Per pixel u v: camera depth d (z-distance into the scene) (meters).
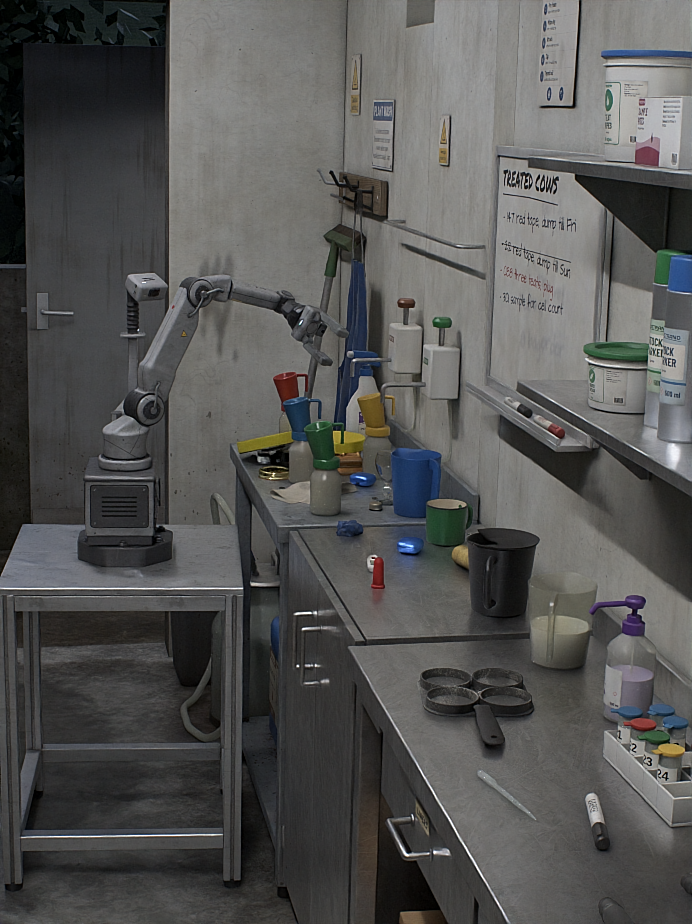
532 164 2.431
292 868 3.393
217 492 5.070
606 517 2.684
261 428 5.050
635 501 2.551
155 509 3.604
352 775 2.721
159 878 3.675
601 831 1.924
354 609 2.823
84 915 3.495
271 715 4.206
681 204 2.345
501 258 3.210
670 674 2.376
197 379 4.974
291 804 3.389
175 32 4.723
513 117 3.161
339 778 2.831
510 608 2.791
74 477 6.172
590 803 2.008
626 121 2.161
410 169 4.038
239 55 4.775
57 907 3.526
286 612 3.440
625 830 1.969
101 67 5.847
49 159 5.882
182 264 4.884
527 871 1.856
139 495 3.582
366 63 4.547
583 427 2.226
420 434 3.985
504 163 3.176
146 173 5.969
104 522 3.589
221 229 4.883
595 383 2.284
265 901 3.582
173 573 3.570
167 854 3.796
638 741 2.111
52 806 4.038
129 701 4.771
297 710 3.288
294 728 3.330
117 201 5.970
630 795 2.072
